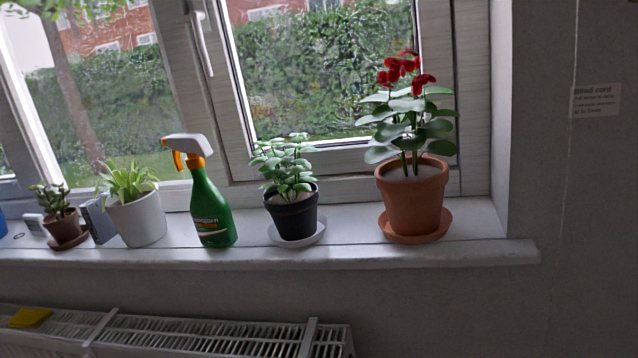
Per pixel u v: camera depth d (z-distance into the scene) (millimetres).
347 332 710
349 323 780
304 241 700
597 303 649
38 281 947
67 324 847
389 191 629
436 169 671
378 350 798
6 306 950
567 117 529
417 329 753
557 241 614
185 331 815
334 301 762
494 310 698
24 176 1029
